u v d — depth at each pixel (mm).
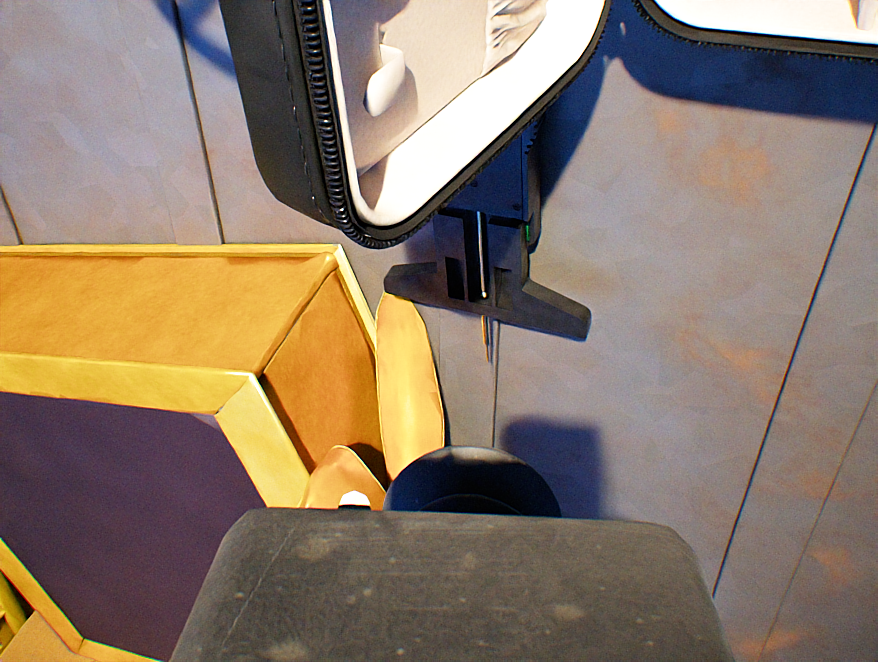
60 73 360
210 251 384
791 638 386
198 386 319
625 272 304
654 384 330
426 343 361
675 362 320
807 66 239
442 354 364
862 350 281
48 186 409
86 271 411
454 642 51
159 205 385
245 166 349
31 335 380
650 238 292
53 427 387
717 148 263
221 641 52
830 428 305
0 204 428
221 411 323
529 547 59
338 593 55
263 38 136
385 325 359
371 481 331
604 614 53
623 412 346
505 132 190
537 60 204
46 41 352
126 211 397
